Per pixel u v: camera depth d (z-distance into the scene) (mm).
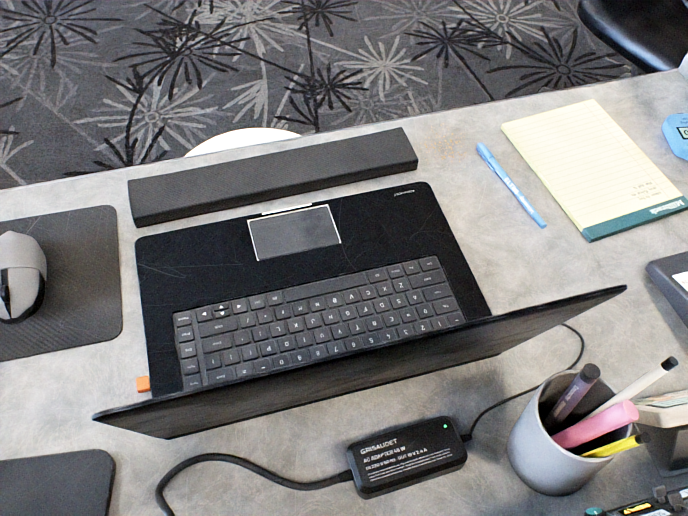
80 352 663
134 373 651
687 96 921
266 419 626
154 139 1900
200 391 383
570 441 554
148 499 580
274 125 1946
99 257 730
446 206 790
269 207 783
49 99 1991
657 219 783
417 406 637
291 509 578
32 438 610
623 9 1468
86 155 1856
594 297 432
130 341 672
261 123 1950
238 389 404
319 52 2157
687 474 604
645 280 732
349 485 591
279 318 677
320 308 685
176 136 1909
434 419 604
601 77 2115
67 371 651
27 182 1790
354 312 683
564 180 809
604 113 884
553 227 775
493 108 897
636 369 667
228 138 1237
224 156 831
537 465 555
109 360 659
